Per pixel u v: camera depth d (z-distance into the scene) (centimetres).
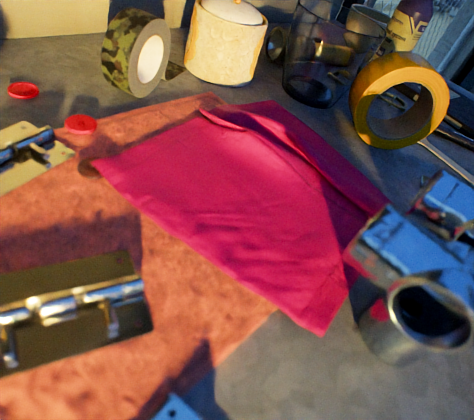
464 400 23.6
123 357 19.4
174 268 24.3
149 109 37.1
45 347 18.5
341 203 34.2
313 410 20.5
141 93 38.3
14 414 16.3
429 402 22.8
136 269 23.4
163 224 26.5
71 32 45.0
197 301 23.0
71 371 18.2
